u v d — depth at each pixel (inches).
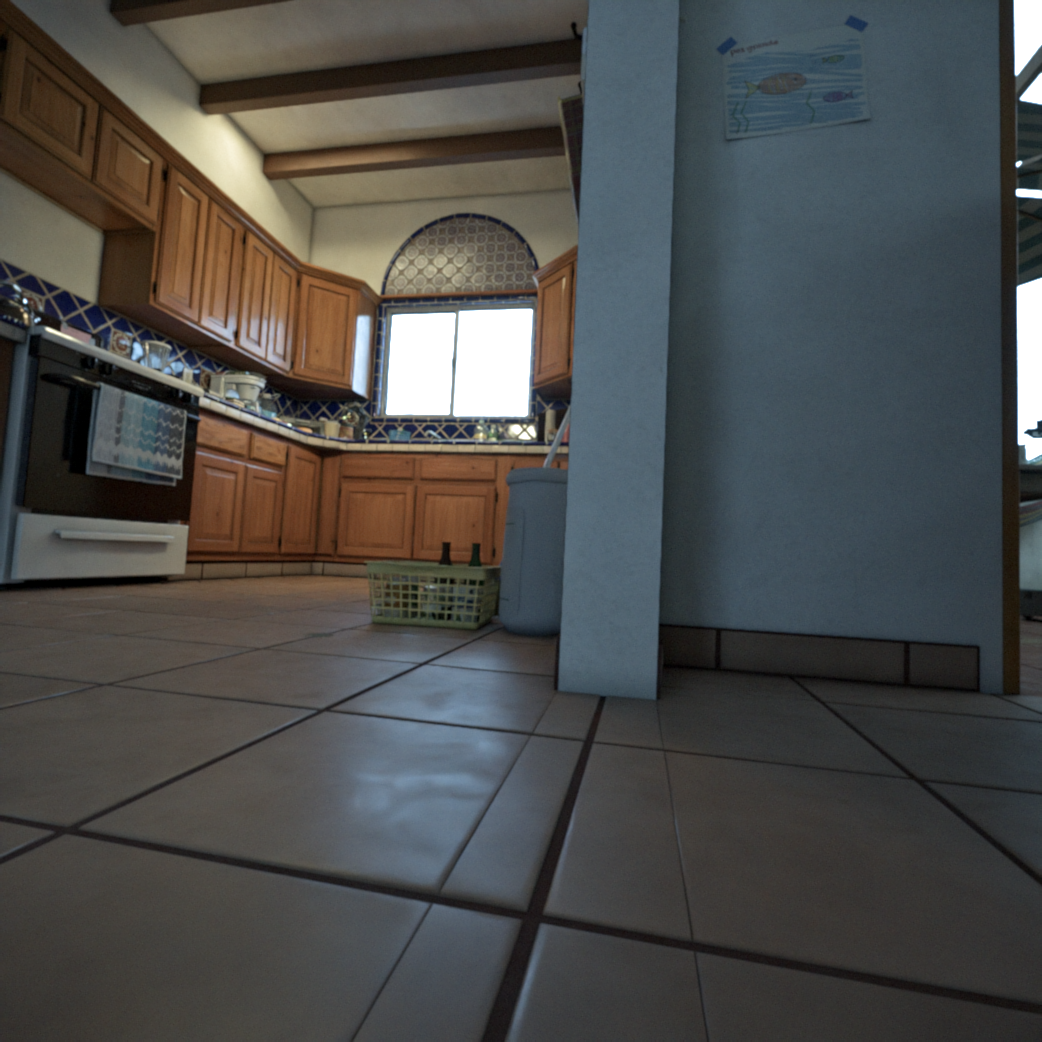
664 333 36.44
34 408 78.12
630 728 28.69
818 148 46.94
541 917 13.49
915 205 45.24
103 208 108.71
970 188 44.58
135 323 125.04
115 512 90.91
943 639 42.72
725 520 46.23
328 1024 10.07
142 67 124.53
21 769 20.10
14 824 16.35
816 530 44.90
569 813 19.04
